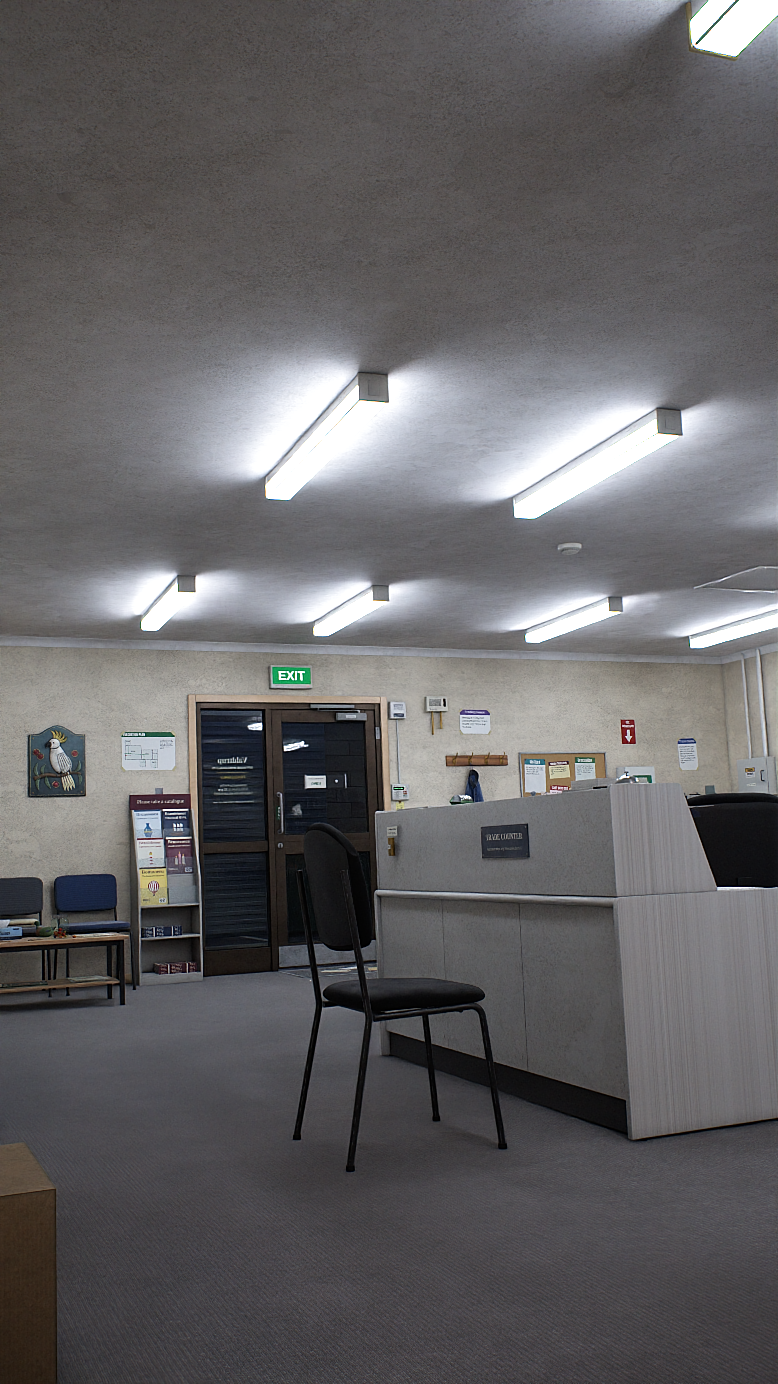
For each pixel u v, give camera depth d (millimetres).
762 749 11518
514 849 4550
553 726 11251
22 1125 4443
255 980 9291
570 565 7813
